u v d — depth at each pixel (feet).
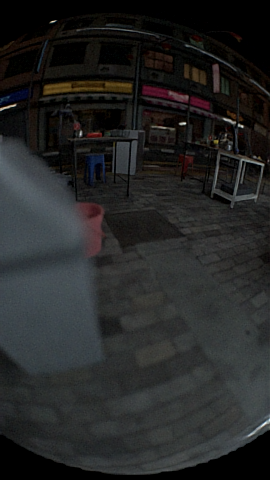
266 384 1.684
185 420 1.518
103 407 1.739
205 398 1.805
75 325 1.645
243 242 5.439
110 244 4.963
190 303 3.425
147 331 2.907
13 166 0.851
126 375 2.219
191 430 1.331
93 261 4.355
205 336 2.782
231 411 1.466
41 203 0.994
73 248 1.222
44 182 1.218
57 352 1.786
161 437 1.283
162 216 6.541
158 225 5.998
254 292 3.622
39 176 1.220
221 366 2.247
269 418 0.870
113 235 5.357
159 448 1.084
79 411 1.618
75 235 1.189
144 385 2.083
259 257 4.780
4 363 1.959
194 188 9.934
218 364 2.289
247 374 2.002
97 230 4.278
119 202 7.428
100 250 4.717
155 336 2.825
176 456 0.852
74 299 1.466
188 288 3.763
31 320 1.388
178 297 3.555
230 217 7.023
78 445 1.042
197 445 1.007
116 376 2.196
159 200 7.847
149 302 3.442
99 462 0.727
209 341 2.689
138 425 1.498
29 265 1.117
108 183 9.571
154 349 2.616
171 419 1.563
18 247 1.046
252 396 1.584
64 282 1.337
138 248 4.875
